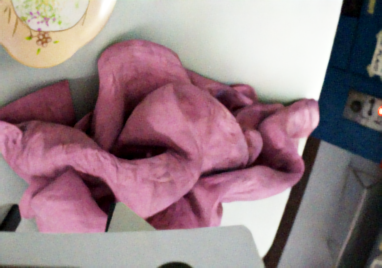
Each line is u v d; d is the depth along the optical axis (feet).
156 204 1.103
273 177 1.481
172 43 1.442
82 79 1.263
